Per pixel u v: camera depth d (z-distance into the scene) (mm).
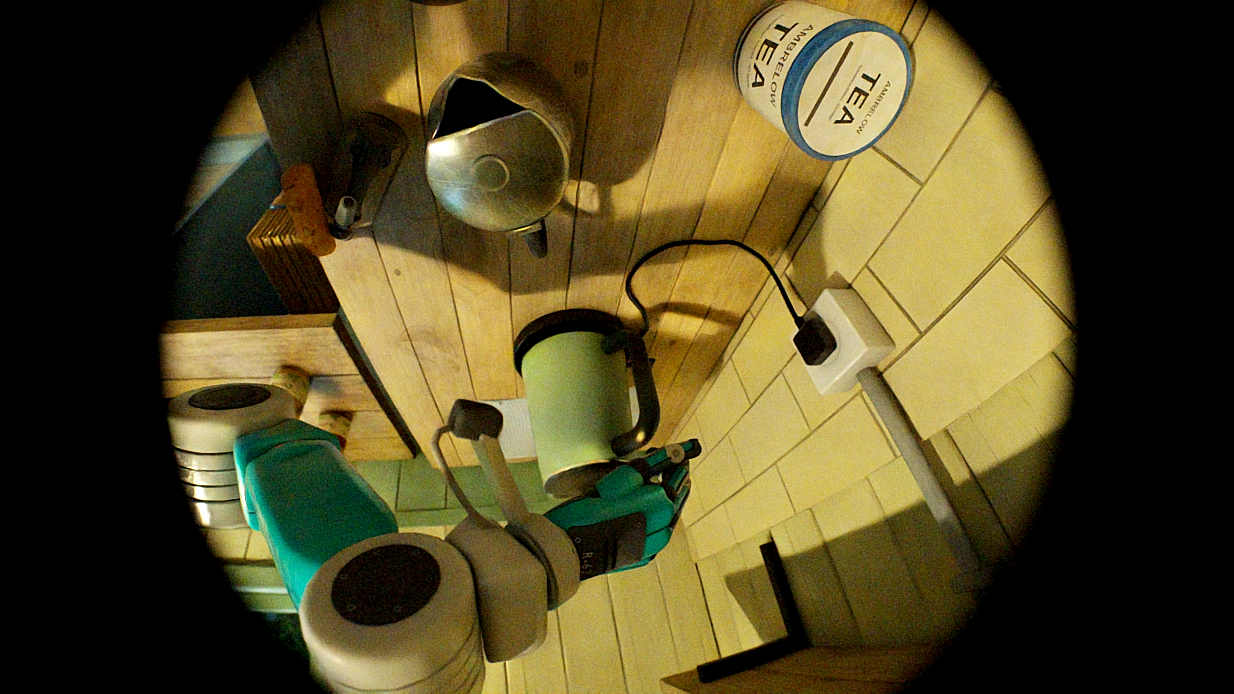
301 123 268
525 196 255
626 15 262
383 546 121
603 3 254
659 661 685
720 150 373
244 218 823
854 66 219
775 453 539
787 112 247
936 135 278
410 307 461
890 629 334
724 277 530
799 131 256
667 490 191
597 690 634
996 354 246
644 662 680
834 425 426
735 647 648
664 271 497
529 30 259
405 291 440
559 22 259
